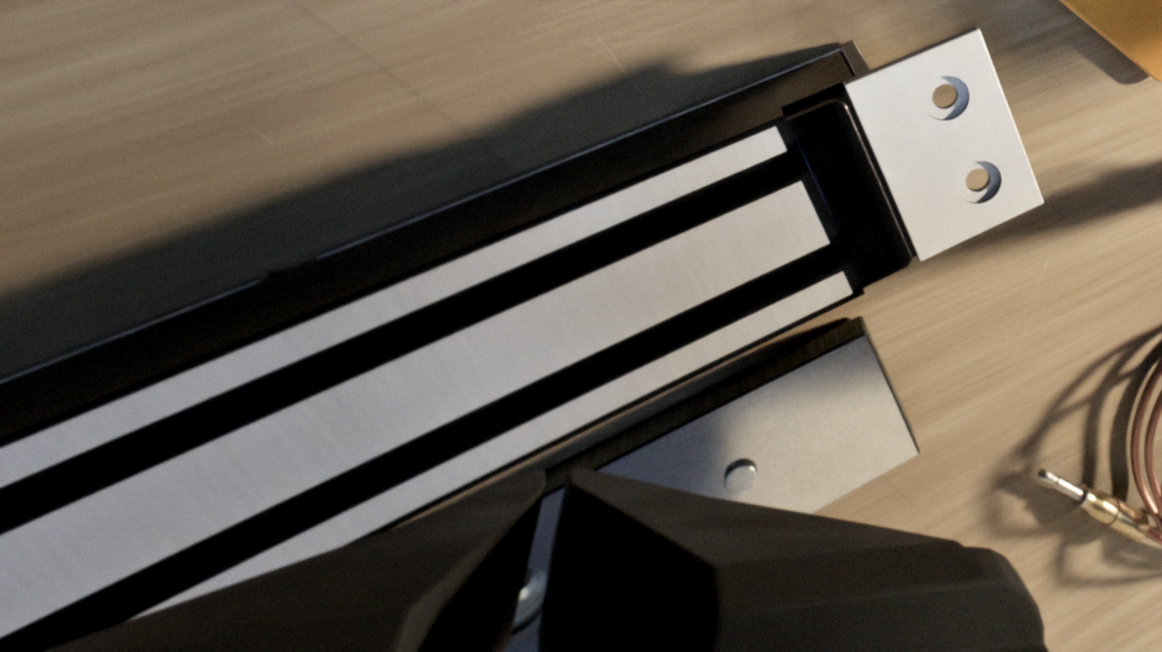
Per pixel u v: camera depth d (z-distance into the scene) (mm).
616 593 105
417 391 181
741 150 188
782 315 199
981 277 250
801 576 83
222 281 198
